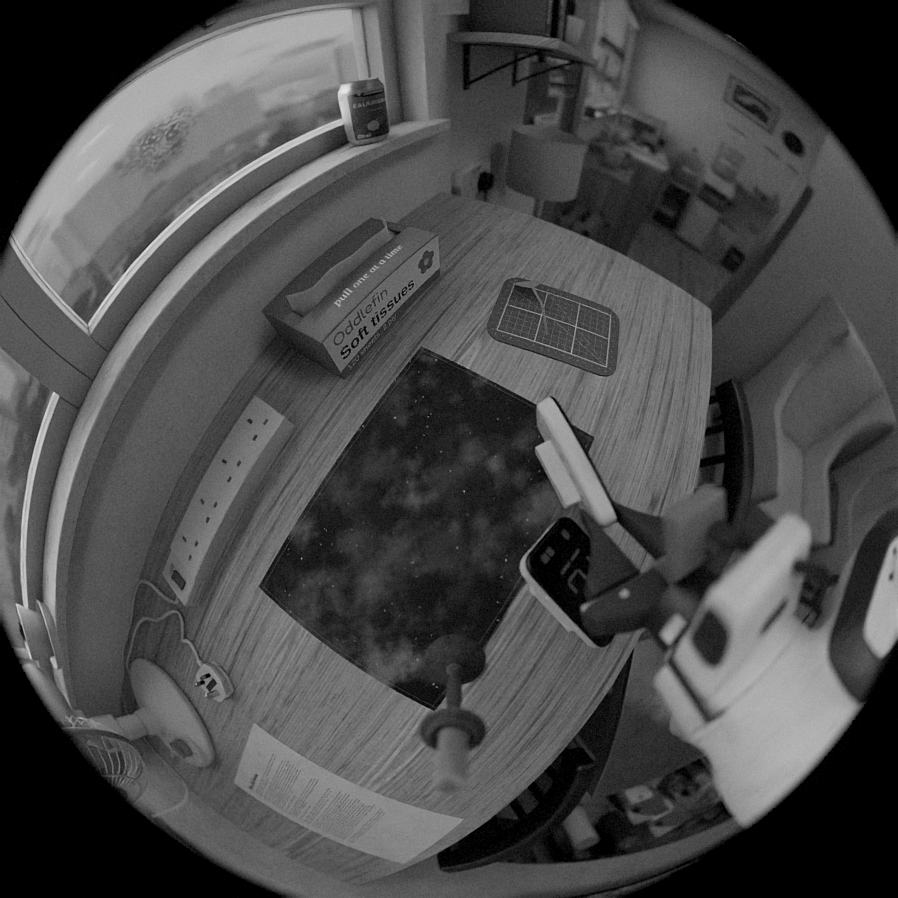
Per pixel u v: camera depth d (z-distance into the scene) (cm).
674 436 33.0
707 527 11.3
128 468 22.6
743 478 35.0
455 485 31.3
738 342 109.2
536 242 45.1
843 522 67.6
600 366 36.0
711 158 126.5
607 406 34.4
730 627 6.5
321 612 26.7
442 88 29.0
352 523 30.0
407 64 22.2
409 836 14.2
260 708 21.9
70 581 12.2
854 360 42.9
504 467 31.8
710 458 45.3
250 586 27.5
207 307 25.9
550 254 43.9
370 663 25.0
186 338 25.2
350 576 28.1
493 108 42.8
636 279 42.7
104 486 19.0
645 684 32.8
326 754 20.2
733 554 120.7
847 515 65.5
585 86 53.5
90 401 15.7
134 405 21.3
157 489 28.2
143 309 19.3
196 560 25.2
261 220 23.4
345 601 27.2
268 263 30.6
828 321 48.0
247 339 34.4
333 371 35.4
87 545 16.3
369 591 27.7
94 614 15.7
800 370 71.7
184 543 25.8
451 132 40.6
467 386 35.0
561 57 24.6
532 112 53.9
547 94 43.6
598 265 43.4
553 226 47.3
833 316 44.0
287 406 34.9
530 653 25.5
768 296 77.0
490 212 48.6
